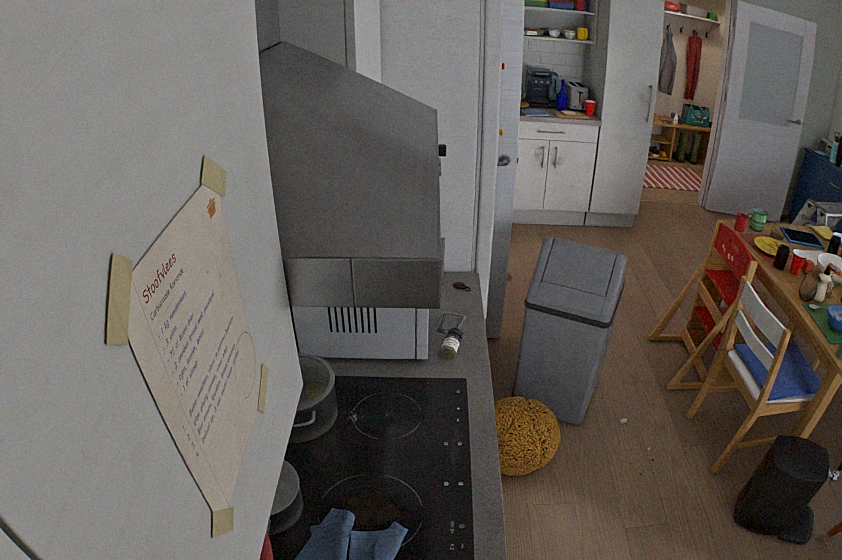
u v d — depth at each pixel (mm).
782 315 3084
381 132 719
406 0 1368
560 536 1914
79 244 198
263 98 575
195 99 304
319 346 1446
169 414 280
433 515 1050
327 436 1239
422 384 1389
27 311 164
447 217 1758
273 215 494
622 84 3427
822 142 3785
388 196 572
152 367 263
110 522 208
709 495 1994
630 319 3105
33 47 149
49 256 177
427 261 531
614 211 3997
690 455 2201
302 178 554
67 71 174
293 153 560
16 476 148
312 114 622
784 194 4140
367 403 1332
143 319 254
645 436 2328
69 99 179
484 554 968
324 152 560
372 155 634
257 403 445
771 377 1747
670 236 4016
